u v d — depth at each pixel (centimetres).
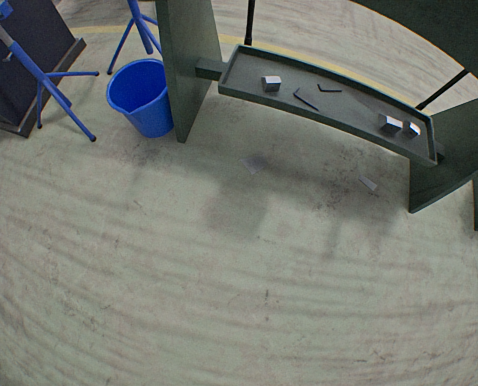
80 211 85.8
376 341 76.8
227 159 94.4
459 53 25.8
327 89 73.9
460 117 63.7
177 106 75.4
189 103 84.1
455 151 66.3
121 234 84.6
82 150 92.9
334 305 81.1
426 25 25.3
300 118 101.3
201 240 85.8
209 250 85.0
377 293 82.5
